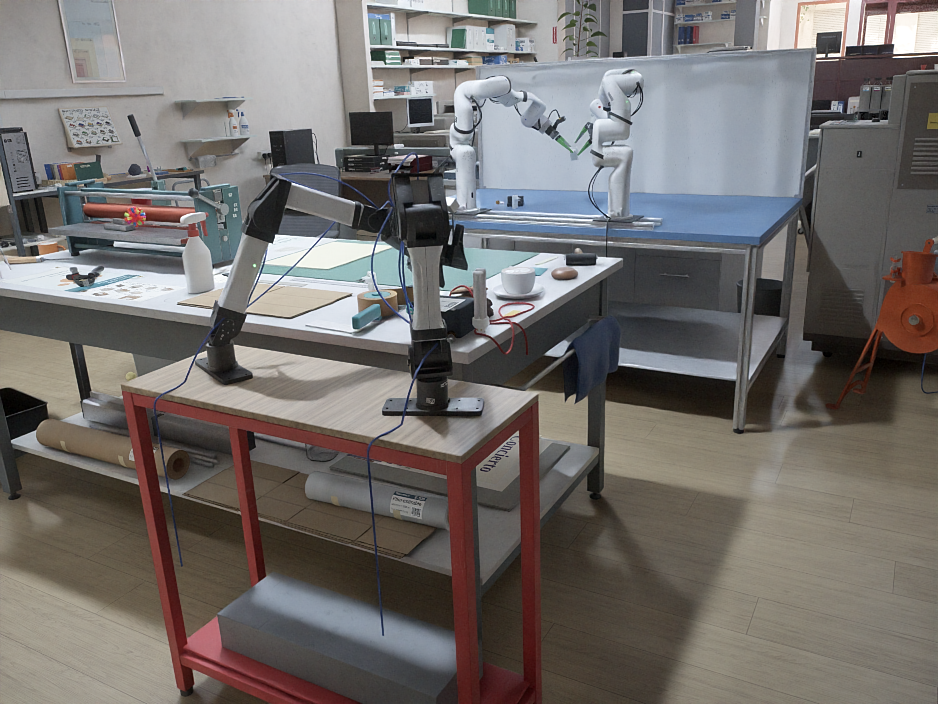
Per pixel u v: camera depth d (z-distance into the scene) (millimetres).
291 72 8338
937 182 3726
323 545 2753
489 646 2225
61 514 3030
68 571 2660
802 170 4099
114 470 2867
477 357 1882
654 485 3071
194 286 2483
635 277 4873
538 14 12446
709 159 4338
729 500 2941
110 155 6604
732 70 4153
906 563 2524
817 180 3975
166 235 2804
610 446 3414
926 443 3327
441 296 2036
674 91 4322
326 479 2516
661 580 2488
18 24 5817
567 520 2850
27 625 2393
